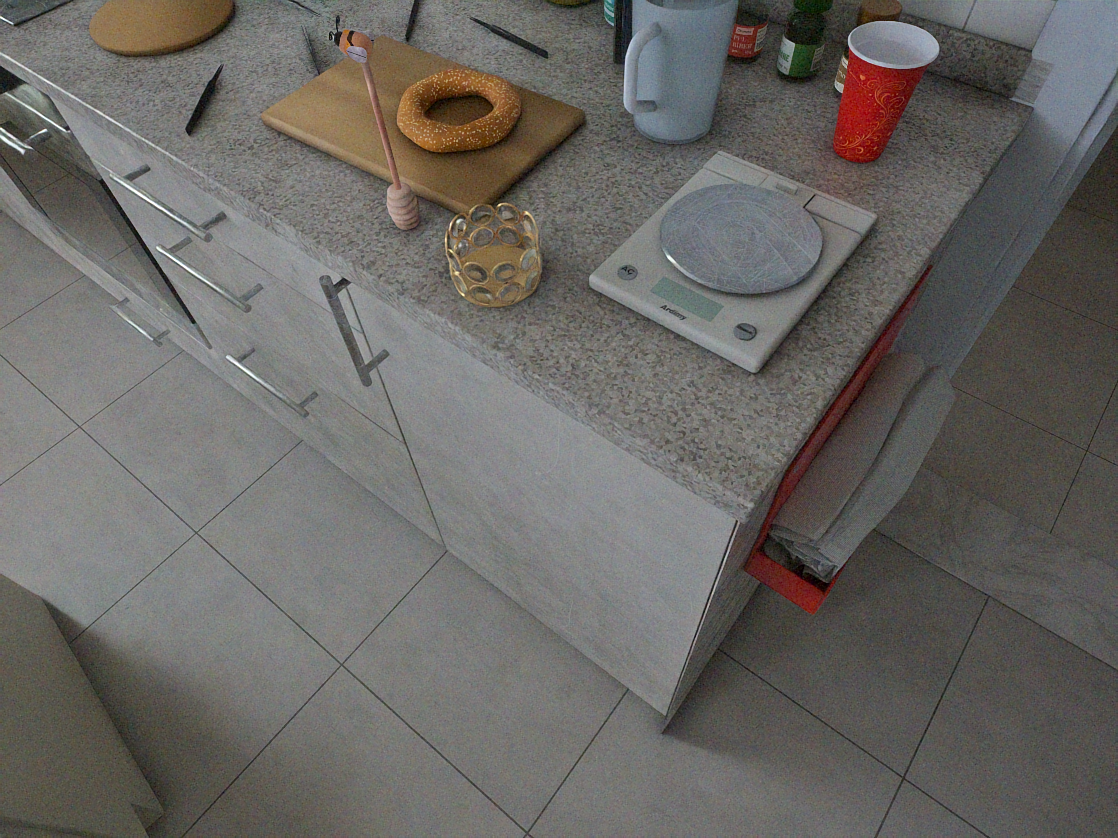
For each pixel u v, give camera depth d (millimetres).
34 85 916
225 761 1273
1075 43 725
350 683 1343
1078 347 1742
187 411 1712
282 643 1389
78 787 1025
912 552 1457
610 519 774
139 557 1501
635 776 1240
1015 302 1830
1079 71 738
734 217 661
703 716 1292
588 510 796
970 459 1575
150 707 1329
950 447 1594
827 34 869
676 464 547
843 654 1346
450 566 1469
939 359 1086
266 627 1408
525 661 1356
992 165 732
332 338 947
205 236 859
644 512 710
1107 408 1640
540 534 953
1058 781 1217
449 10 943
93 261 1592
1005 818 1189
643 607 894
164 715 1320
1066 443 1591
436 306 643
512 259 673
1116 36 701
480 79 773
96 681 1359
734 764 1246
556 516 871
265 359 1244
